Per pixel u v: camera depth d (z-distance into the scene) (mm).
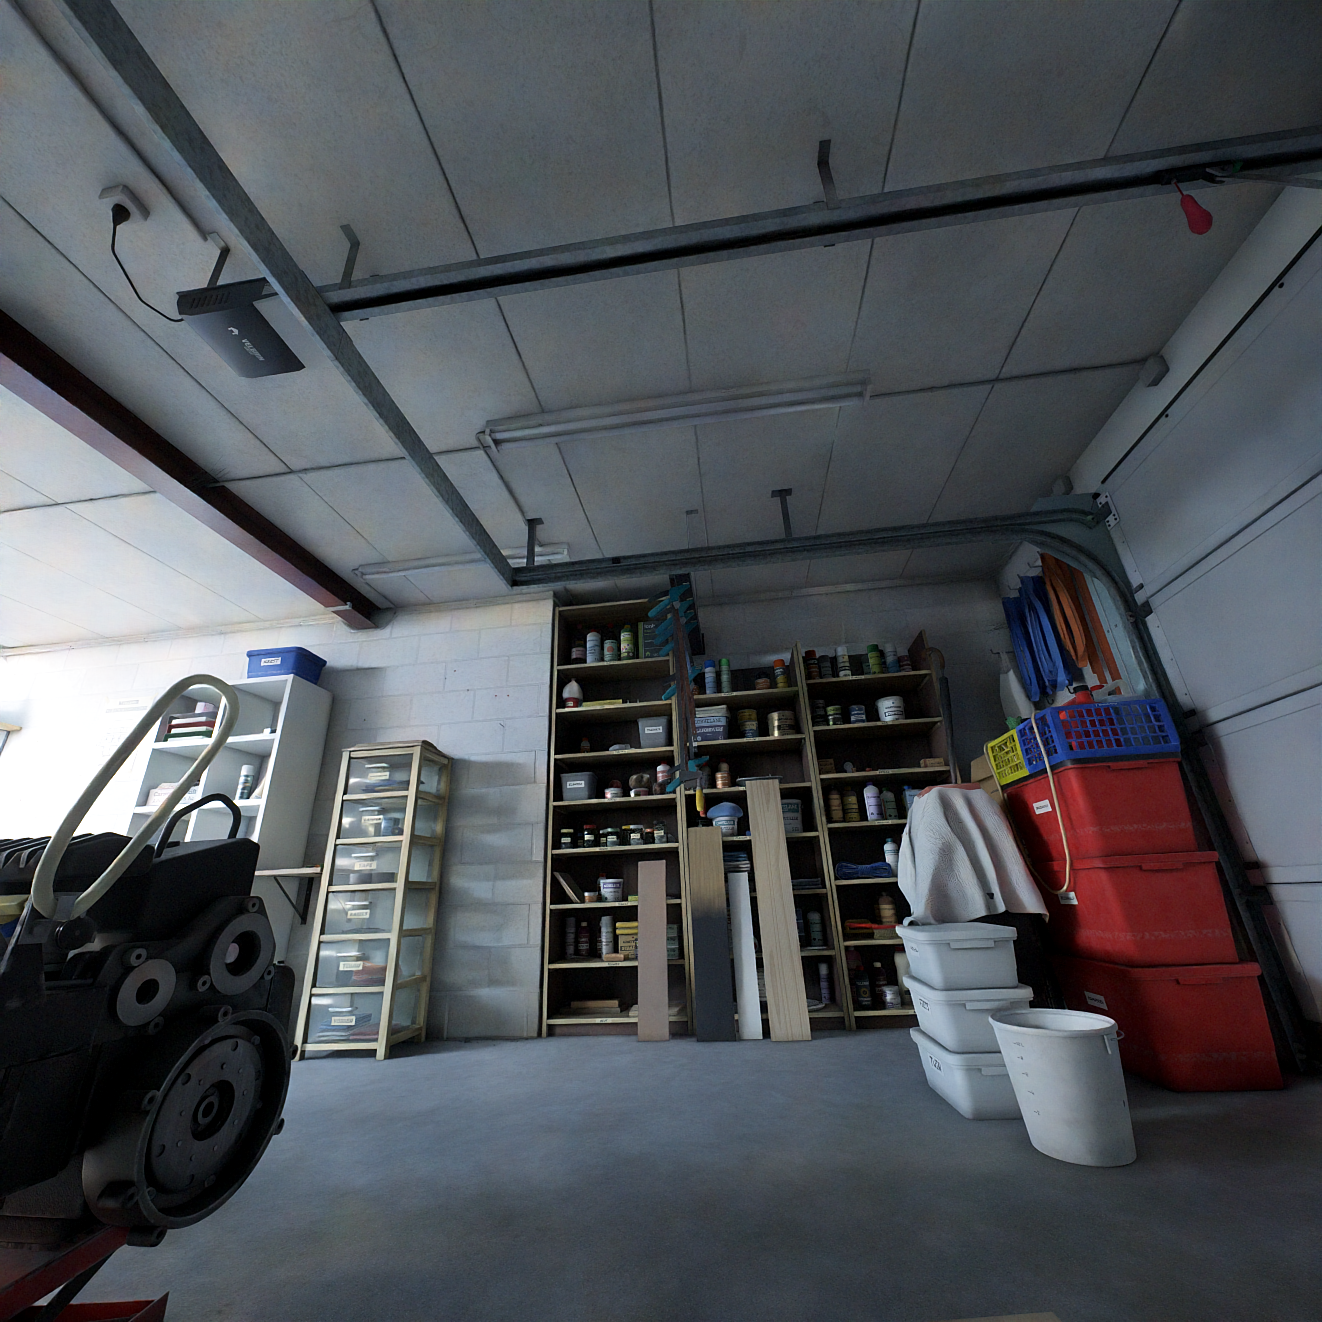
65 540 2936
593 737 3544
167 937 873
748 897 2812
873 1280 928
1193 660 2078
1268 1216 1037
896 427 2472
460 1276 988
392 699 3496
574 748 3533
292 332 1623
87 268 1717
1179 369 2085
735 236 1565
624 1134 1559
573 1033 2730
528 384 2184
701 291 1876
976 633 3499
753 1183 1261
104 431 2119
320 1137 1629
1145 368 2191
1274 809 1813
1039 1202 1127
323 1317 900
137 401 2170
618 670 3501
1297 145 1386
